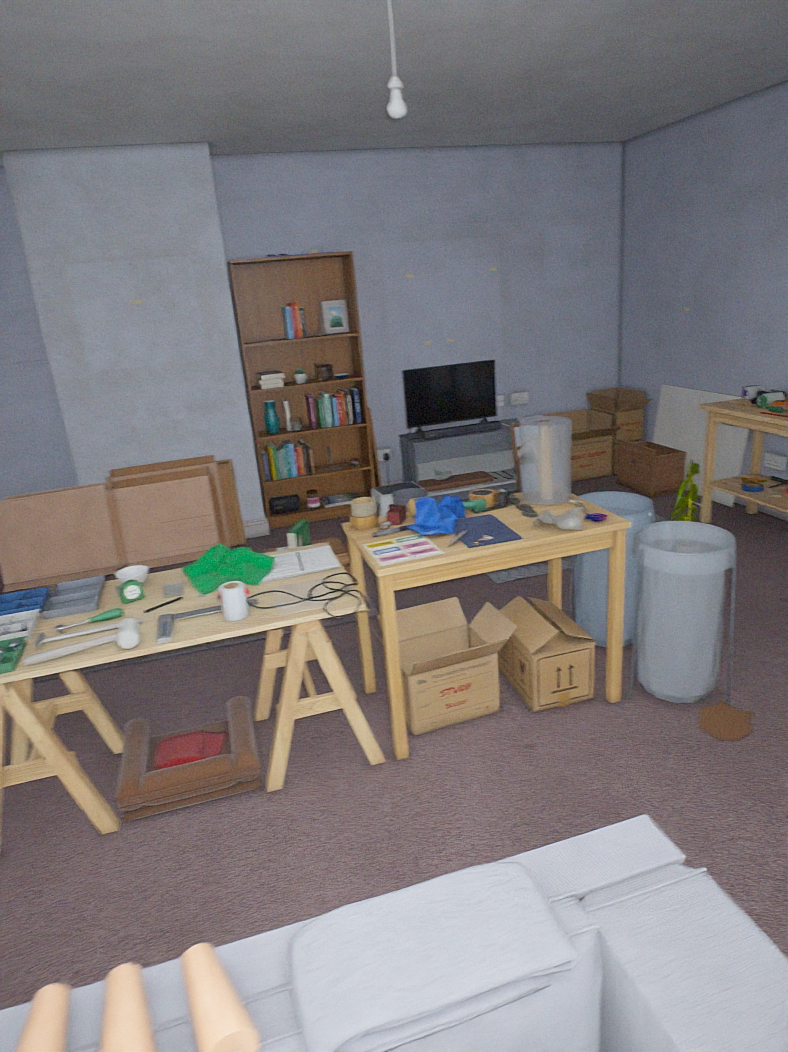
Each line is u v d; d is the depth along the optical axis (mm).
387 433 5129
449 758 2304
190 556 4331
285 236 4522
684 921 737
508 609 2707
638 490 4881
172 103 3099
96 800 2056
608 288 5289
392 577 2118
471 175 4744
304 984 678
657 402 5132
